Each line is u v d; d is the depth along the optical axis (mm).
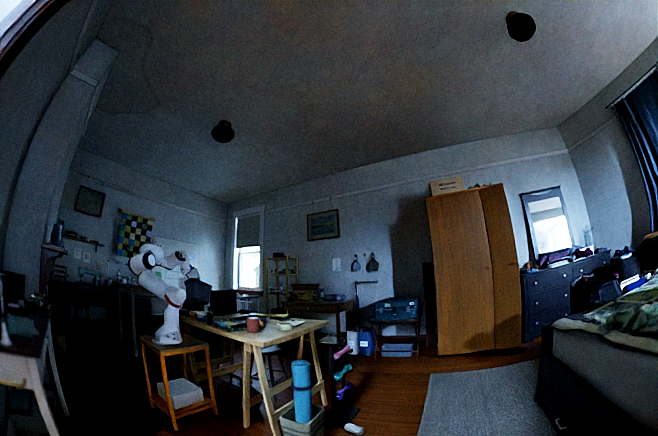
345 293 3436
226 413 1157
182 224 4116
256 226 4709
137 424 674
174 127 2432
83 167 2299
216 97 2095
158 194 3694
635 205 979
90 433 345
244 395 1079
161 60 1458
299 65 1835
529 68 1494
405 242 3197
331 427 1090
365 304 3242
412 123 2703
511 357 1522
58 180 914
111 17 819
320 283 3681
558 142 2240
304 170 3923
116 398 827
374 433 979
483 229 2200
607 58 778
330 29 1474
